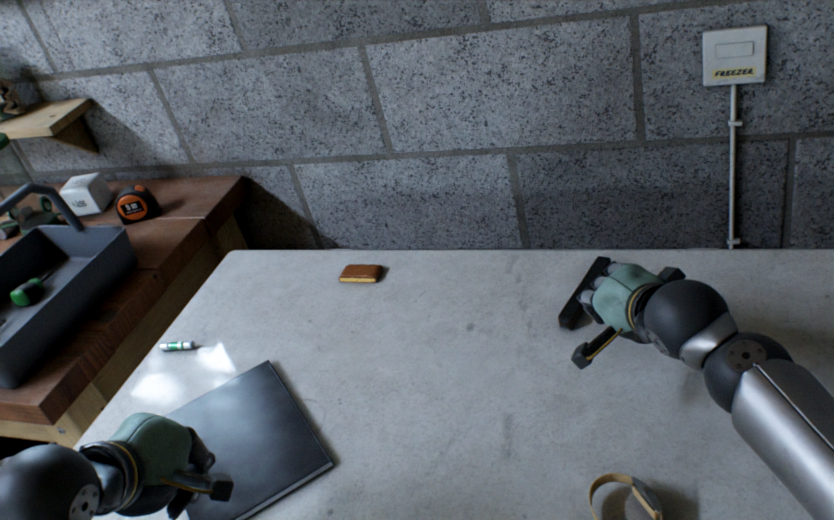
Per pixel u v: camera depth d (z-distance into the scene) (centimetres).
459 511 79.3
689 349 66.1
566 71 118.4
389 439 89.6
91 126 155.9
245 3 127.4
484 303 106.1
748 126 115.3
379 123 134.8
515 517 77.2
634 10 109.6
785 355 62.2
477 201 139.1
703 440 79.7
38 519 52.5
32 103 155.9
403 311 108.7
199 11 131.0
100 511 61.6
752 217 124.7
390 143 136.8
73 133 153.3
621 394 87.3
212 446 93.7
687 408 83.6
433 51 122.9
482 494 80.4
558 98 121.6
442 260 116.8
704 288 68.0
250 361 107.2
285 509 84.6
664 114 118.0
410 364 99.3
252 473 88.7
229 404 99.3
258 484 87.1
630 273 80.9
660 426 82.4
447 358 98.7
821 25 103.4
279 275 123.6
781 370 59.9
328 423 93.9
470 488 81.3
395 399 94.7
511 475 81.5
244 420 96.2
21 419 109.0
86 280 119.5
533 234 140.0
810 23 103.7
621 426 83.6
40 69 150.1
